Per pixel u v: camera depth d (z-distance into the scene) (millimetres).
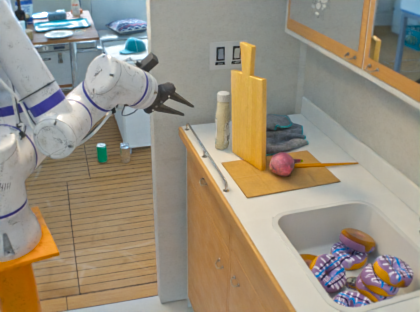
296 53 1866
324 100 1771
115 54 4049
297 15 1588
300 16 1570
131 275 2382
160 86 1350
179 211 2024
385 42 1167
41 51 4350
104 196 3012
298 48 1859
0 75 1225
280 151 1627
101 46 4512
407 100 1122
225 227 1484
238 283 1415
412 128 1319
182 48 1733
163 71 1750
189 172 1848
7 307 1317
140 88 1243
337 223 1379
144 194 3040
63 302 2201
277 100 1930
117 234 2674
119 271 2406
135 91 1234
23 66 1073
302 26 1572
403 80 1126
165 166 1917
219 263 1596
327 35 1426
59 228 2709
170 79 1770
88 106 1211
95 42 4478
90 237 2645
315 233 1367
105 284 2320
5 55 1060
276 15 1777
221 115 1599
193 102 1834
